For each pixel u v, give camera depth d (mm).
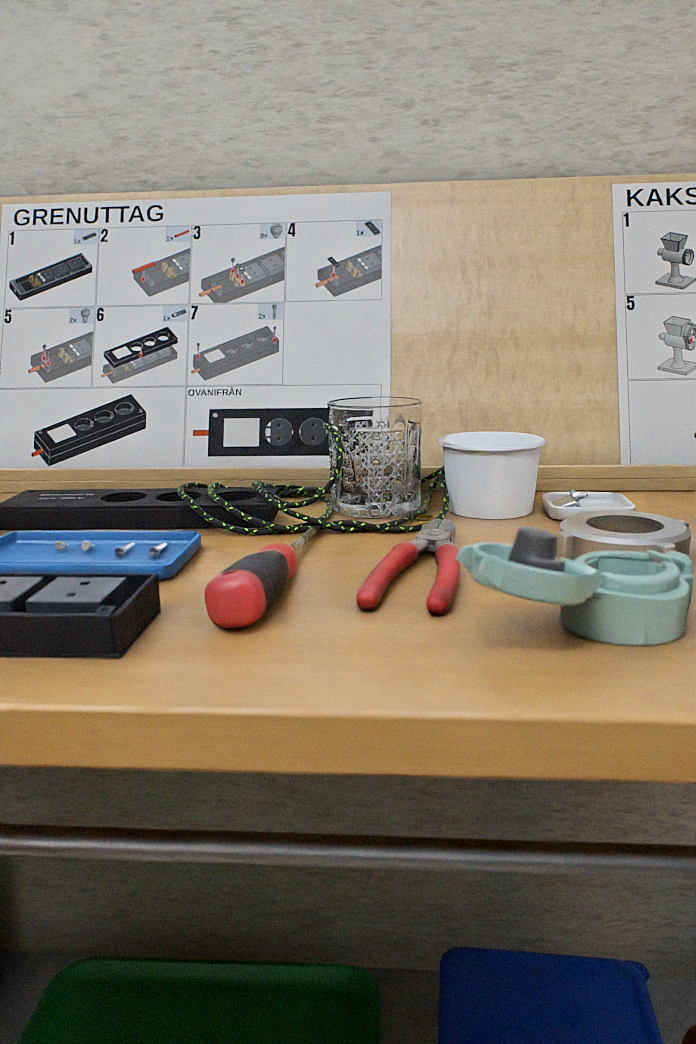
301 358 815
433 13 802
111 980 1055
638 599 401
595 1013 820
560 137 823
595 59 802
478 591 493
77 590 430
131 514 653
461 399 798
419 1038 965
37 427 829
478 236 817
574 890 1055
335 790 1044
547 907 1065
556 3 792
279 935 1111
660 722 336
